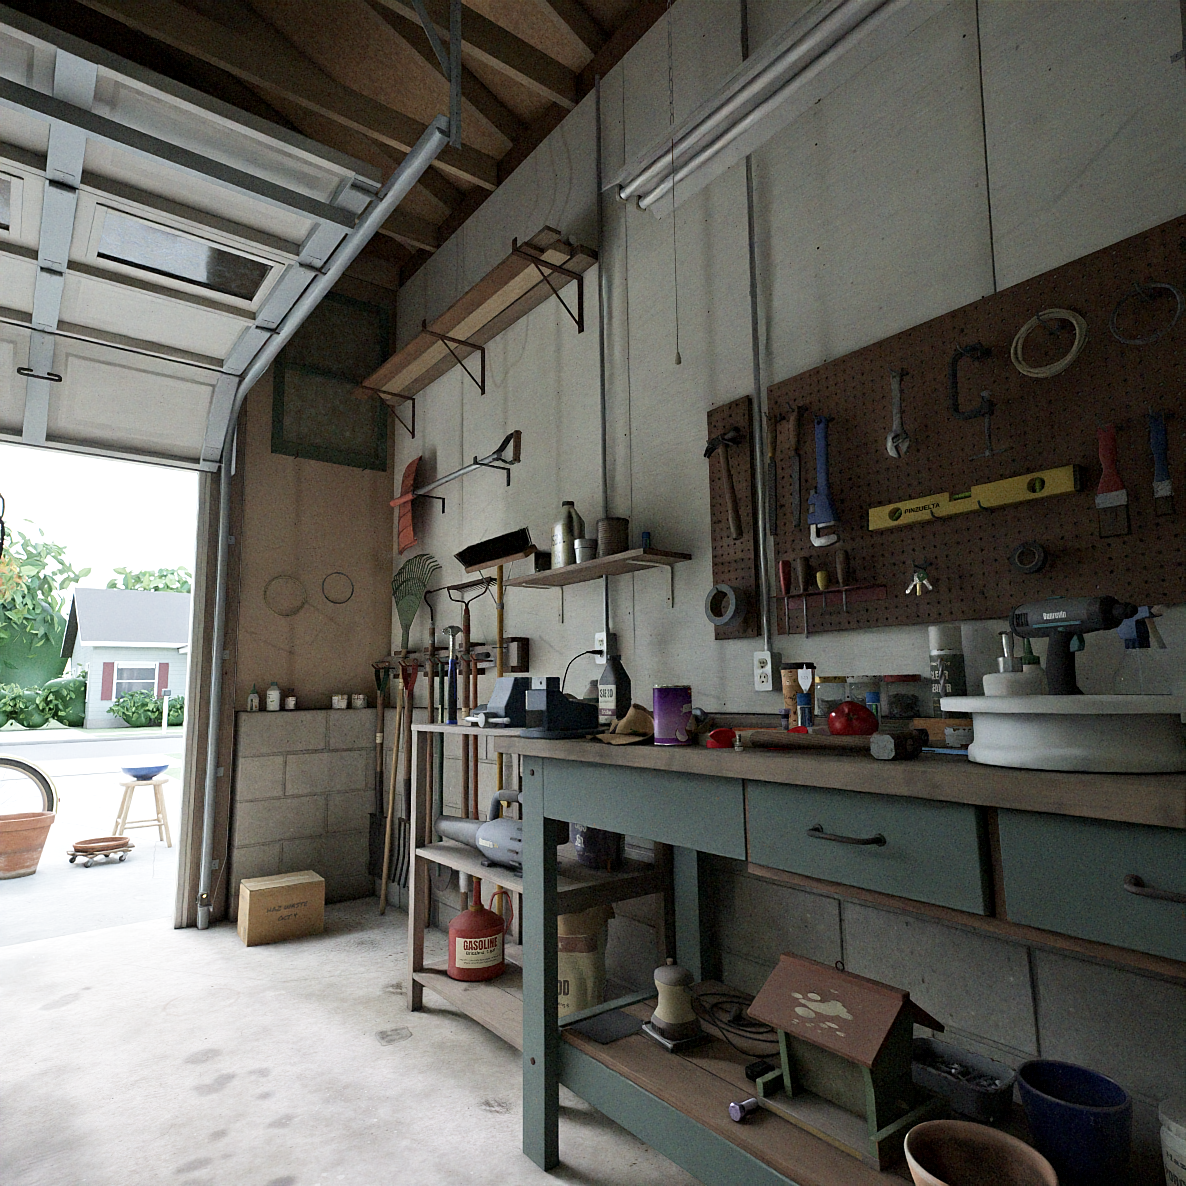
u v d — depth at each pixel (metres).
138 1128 1.848
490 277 2.941
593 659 2.730
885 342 1.859
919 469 1.766
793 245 2.134
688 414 2.423
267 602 3.772
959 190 1.765
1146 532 1.412
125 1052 2.238
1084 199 1.558
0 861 4.411
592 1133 1.779
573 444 2.917
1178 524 1.376
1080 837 0.869
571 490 2.908
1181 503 1.375
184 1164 1.703
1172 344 1.403
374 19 3.236
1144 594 1.408
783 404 2.093
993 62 1.727
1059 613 1.298
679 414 2.456
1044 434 1.560
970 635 1.673
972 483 1.668
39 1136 1.832
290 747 3.699
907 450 1.754
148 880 4.308
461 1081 2.021
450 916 3.232
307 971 2.838
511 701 1.644
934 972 1.591
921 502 1.728
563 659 2.877
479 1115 1.860
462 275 3.763
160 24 2.726
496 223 3.519
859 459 1.893
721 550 2.238
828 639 1.957
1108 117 1.536
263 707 3.739
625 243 2.741
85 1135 1.828
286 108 3.960
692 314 2.439
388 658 3.923
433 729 2.463
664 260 2.565
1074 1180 1.167
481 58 2.828
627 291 2.719
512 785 2.917
